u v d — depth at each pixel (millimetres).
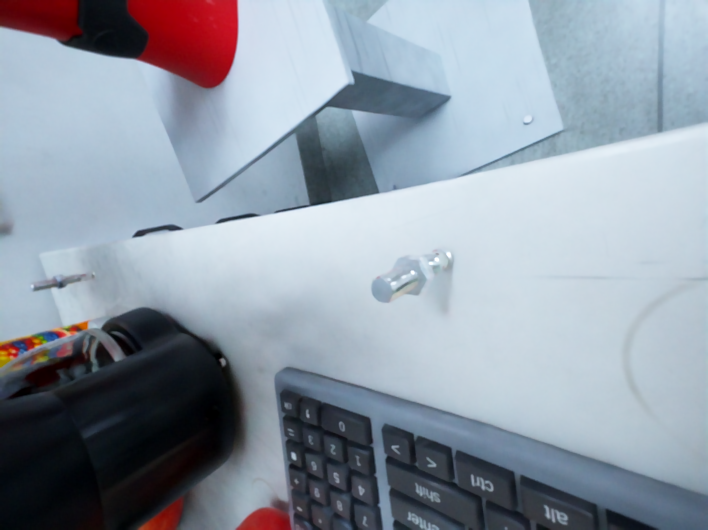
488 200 173
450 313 198
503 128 841
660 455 158
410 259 161
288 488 306
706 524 144
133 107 781
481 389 198
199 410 321
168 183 821
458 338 199
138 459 288
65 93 702
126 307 484
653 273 144
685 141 132
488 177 171
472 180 176
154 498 304
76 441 268
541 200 160
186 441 313
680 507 148
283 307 289
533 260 167
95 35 366
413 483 215
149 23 383
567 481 169
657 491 154
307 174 1138
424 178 980
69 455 264
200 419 321
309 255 257
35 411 273
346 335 252
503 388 190
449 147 922
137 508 295
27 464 252
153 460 295
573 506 164
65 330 537
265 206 1015
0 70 645
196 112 519
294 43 387
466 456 195
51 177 679
